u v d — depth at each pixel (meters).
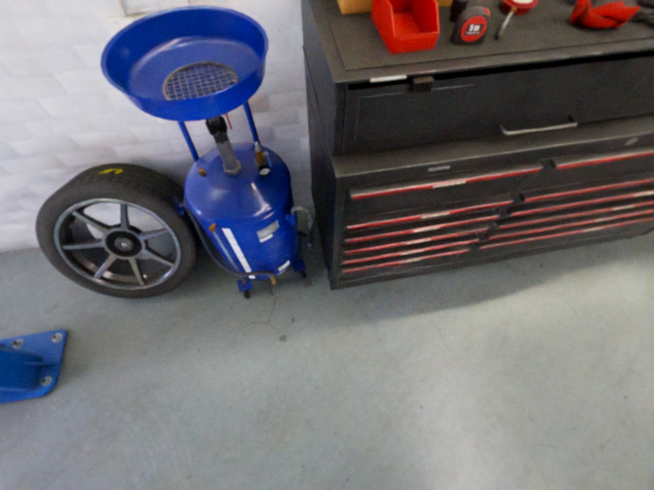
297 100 1.362
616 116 0.947
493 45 0.736
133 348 1.631
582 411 1.512
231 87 0.728
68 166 1.438
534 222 1.287
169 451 1.418
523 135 0.922
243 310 1.734
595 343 1.668
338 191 0.903
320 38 0.749
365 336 1.673
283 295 1.778
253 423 1.474
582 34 0.763
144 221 1.883
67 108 1.204
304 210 1.213
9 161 1.357
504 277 1.846
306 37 1.007
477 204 1.085
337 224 1.063
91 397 1.519
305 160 1.692
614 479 1.385
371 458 1.413
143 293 1.624
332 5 0.817
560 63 0.740
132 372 1.575
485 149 0.893
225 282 1.812
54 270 1.837
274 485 1.362
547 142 0.909
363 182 0.888
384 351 1.637
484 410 1.510
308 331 1.682
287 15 1.070
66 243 1.425
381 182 0.910
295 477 1.377
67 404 1.504
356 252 1.216
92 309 1.728
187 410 1.497
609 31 0.771
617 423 1.490
